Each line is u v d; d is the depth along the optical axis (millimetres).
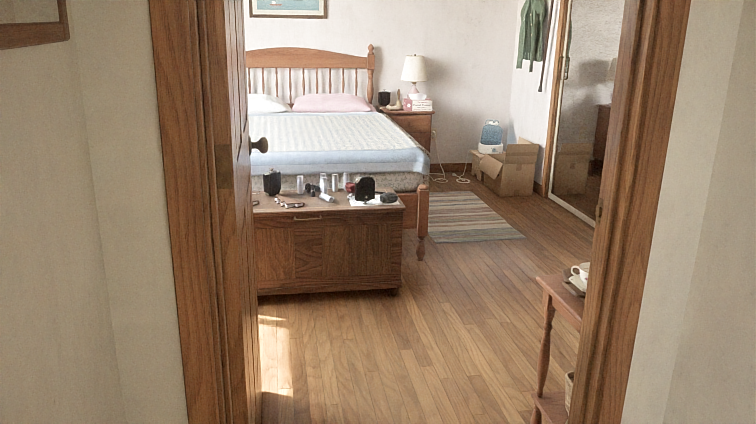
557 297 1764
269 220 2809
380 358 2499
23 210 745
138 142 1029
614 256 1271
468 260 3524
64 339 870
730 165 1187
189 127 1021
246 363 1373
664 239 1270
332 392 2267
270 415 2129
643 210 1222
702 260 1277
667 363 1376
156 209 1069
